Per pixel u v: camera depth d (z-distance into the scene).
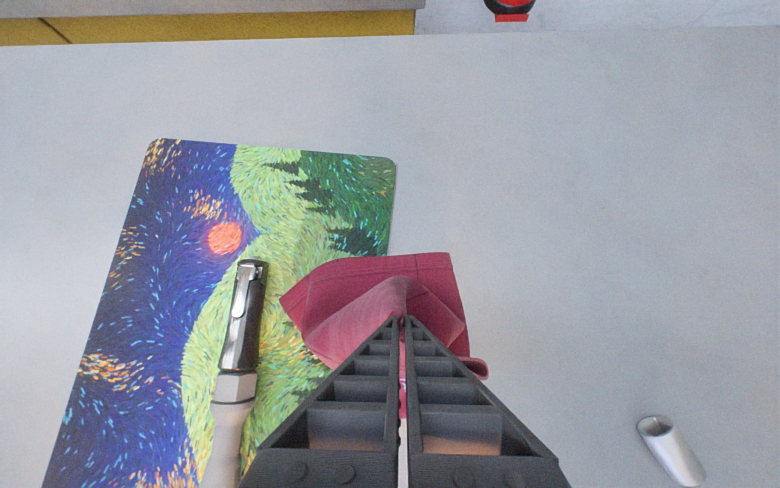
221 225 0.350
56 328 0.332
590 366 0.310
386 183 0.357
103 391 0.312
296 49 0.408
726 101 0.375
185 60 0.409
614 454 0.291
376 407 0.081
